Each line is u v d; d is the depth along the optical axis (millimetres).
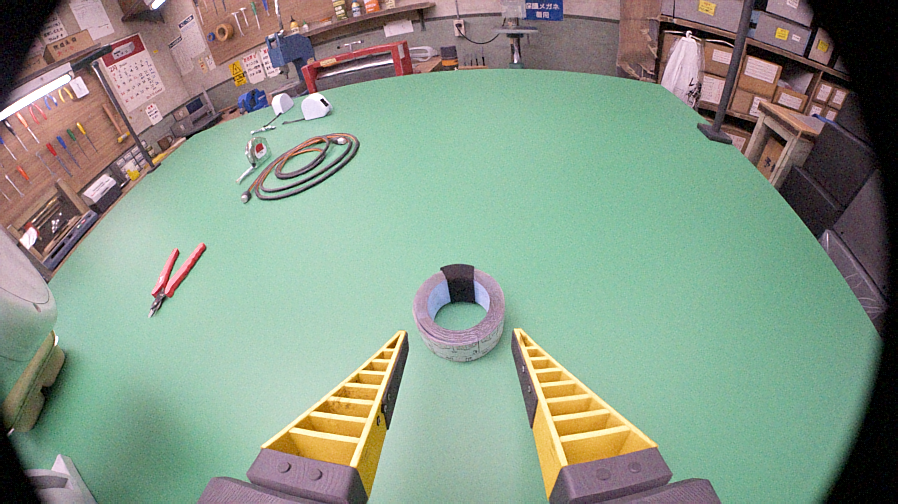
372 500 150
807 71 511
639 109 481
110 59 931
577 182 329
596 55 1096
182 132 1558
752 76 638
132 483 145
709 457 120
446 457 166
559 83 608
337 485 68
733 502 94
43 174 726
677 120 443
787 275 185
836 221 270
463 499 146
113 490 136
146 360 242
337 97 760
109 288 361
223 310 277
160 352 248
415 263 280
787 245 207
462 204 327
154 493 142
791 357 136
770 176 430
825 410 97
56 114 718
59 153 794
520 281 249
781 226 227
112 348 260
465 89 618
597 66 1137
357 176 405
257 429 188
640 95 544
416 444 174
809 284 169
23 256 103
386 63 911
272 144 593
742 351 158
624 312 211
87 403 202
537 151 386
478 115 495
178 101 1553
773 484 88
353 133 523
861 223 203
